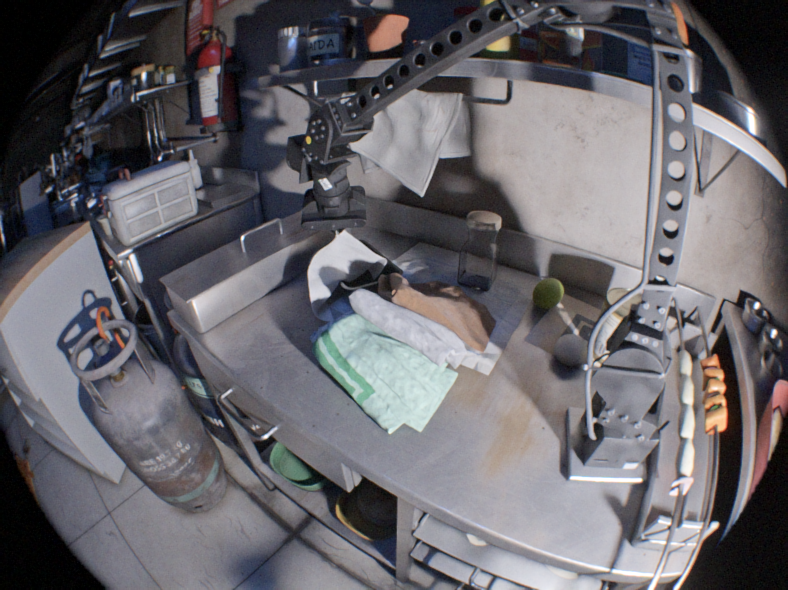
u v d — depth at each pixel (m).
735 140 0.229
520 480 0.372
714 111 0.382
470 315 0.622
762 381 0.287
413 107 0.611
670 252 0.586
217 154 1.371
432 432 0.445
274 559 0.873
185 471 0.840
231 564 0.825
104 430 0.659
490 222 0.654
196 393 0.964
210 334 0.614
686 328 0.510
